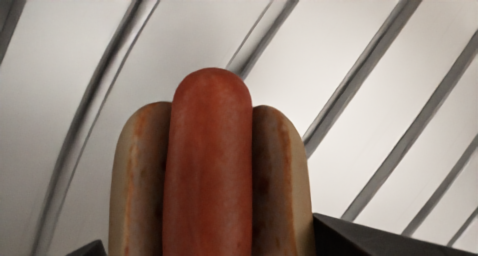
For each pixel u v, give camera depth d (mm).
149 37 128
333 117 171
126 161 62
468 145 203
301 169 72
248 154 69
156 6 124
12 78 116
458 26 165
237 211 63
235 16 135
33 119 126
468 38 170
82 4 113
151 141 67
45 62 118
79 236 156
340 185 187
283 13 146
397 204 206
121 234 59
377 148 184
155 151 68
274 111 73
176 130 64
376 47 168
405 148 192
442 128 191
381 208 203
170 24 129
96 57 125
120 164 63
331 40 151
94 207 152
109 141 142
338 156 179
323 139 172
